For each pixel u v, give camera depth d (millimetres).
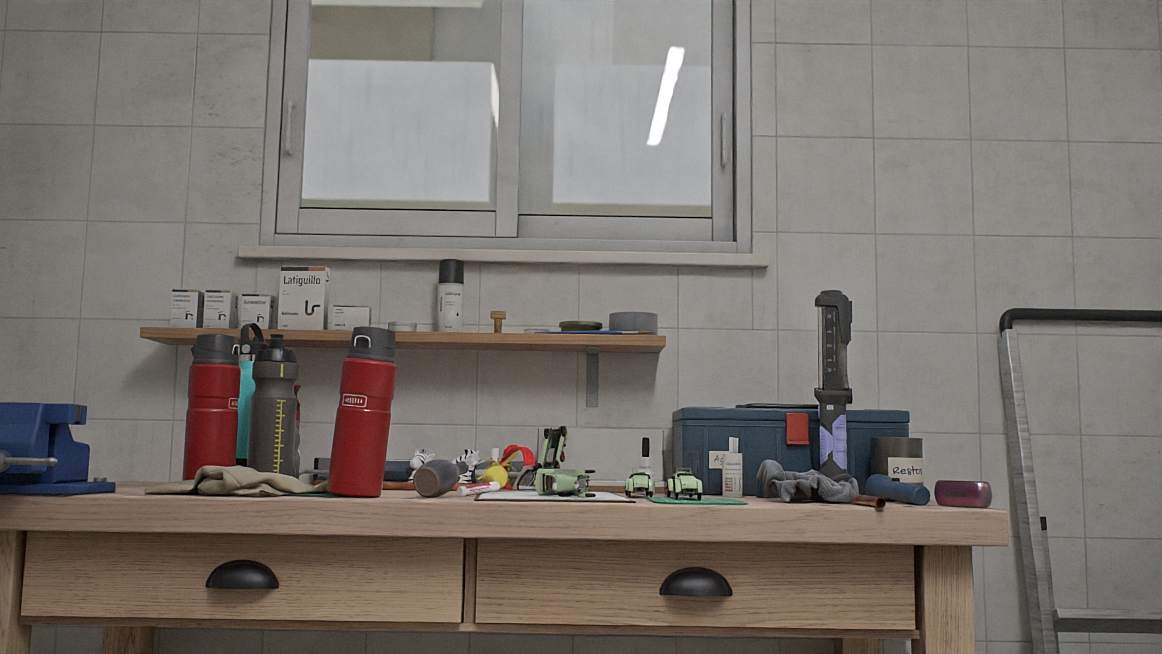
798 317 2127
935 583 1498
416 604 1503
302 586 1506
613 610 1503
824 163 2166
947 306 2130
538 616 1502
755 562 1512
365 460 1513
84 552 1511
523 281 2134
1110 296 2134
